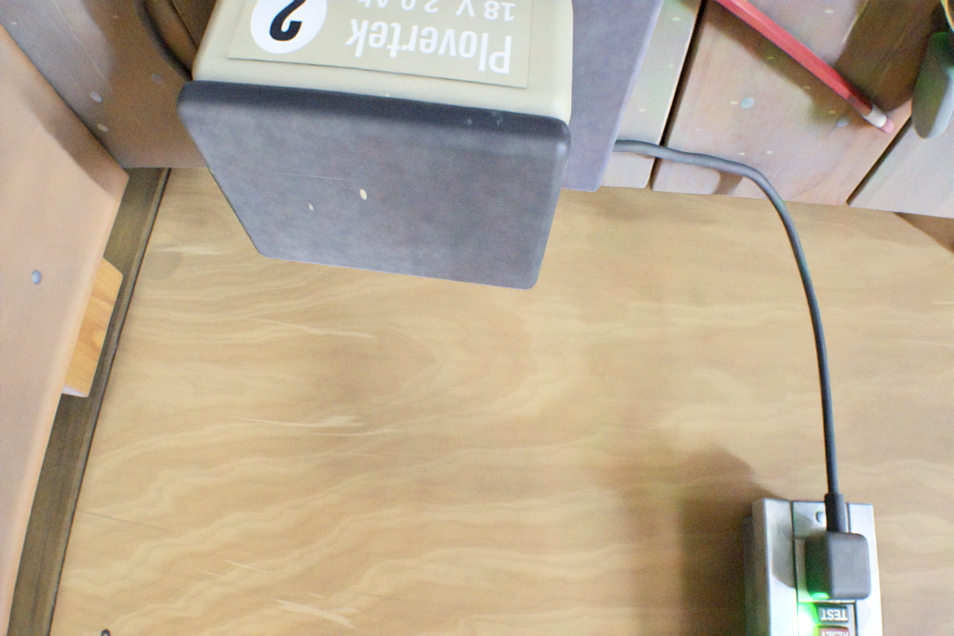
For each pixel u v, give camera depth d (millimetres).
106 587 348
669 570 329
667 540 335
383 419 376
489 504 351
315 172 153
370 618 333
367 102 138
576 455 358
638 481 349
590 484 351
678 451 354
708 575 326
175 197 456
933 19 219
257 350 401
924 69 233
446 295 405
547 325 390
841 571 252
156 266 433
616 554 335
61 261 339
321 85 142
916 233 393
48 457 382
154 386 397
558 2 152
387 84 141
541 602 329
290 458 371
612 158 335
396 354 391
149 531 360
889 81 254
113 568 352
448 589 336
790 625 270
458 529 347
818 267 390
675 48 261
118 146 375
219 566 349
